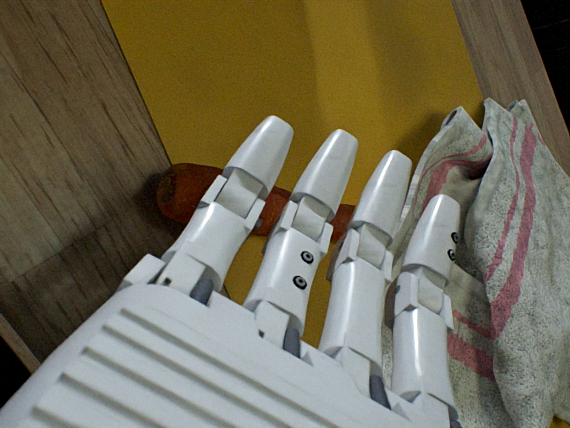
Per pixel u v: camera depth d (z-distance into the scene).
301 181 0.124
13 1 0.160
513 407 0.286
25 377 0.818
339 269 0.114
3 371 0.798
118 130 0.178
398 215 0.130
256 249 0.211
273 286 0.092
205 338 0.051
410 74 0.326
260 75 0.230
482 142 0.324
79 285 0.160
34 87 0.160
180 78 0.199
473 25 0.413
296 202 0.125
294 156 0.237
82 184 0.166
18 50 0.159
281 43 0.244
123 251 0.172
